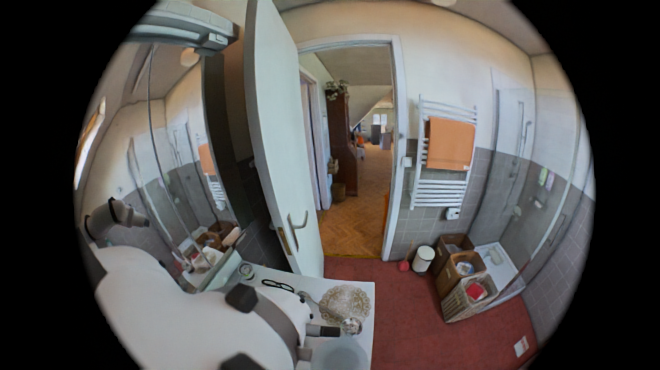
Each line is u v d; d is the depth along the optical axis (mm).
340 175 2835
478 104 664
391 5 438
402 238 1338
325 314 387
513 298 515
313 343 293
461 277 778
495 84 509
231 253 548
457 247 1255
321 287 486
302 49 744
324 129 2229
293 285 494
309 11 553
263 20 232
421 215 1189
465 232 1183
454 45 490
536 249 284
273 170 458
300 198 810
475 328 535
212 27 133
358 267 1490
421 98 716
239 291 53
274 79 426
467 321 638
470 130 687
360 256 1624
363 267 1482
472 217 1092
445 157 821
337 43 700
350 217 2344
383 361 589
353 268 1484
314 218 1243
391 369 511
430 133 775
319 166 2262
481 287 676
